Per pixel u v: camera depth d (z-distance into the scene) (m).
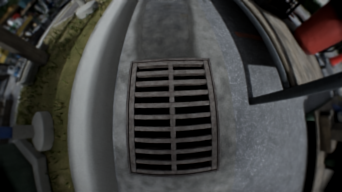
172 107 0.402
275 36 0.213
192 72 0.443
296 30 0.201
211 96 0.406
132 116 0.392
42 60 0.310
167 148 0.366
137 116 0.393
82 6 0.393
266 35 0.238
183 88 1.057
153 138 0.367
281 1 0.214
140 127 0.379
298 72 0.166
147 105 0.406
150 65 0.464
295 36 0.216
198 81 0.430
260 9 0.273
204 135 0.364
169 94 0.417
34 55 0.248
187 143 0.759
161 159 0.347
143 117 0.391
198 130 0.690
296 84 0.154
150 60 0.467
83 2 0.377
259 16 0.247
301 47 0.201
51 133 0.211
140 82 0.437
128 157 0.337
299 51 0.197
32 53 0.233
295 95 0.147
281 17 0.279
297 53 0.193
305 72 0.165
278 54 0.206
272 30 0.223
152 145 0.737
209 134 0.367
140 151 0.348
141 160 0.336
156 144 0.765
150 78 0.748
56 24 0.526
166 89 1.060
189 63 0.458
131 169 0.321
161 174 0.319
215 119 0.376
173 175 0.311
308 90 0.104
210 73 0.444
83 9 0.395
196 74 0.460
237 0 0.331
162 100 1.026
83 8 0.395
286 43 0.206
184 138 0.361
